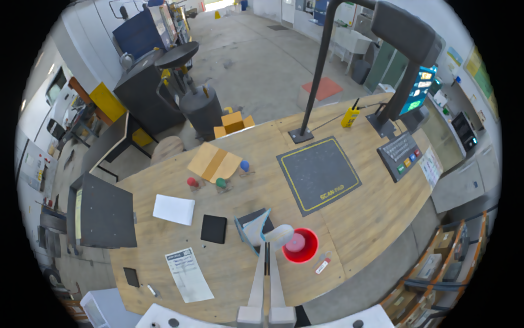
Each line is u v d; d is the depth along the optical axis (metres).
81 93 0.771
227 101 2.121
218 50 3.199
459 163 0.596
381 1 0.062
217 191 0.516
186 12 7.847
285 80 2.288
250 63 2.650
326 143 0.592
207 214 0.495
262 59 2.710
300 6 2.726
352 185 0.500
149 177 0.578
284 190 0.520
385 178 0.496
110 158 1.019
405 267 0.820
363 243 0.396
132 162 1.764
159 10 1.180
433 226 0.918
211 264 0.411
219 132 1.315
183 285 0.364
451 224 0.575
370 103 0.707
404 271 0.797
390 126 0.612
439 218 0.926
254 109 1.996
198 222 0.482
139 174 0.589
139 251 0.417
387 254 0.985
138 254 0.410
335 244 0.413
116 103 1.111
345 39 1.845
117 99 1.157
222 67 2.668
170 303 0.318
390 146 0.533
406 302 0.390
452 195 0.671
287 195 0.511
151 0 1.405
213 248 0.438
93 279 0.737
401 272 0.807
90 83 0.694
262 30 3.901
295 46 3.044
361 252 0.381
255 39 3.411
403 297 0.490
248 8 6.972
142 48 1.271
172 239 0.451
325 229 0.443
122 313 0.354
